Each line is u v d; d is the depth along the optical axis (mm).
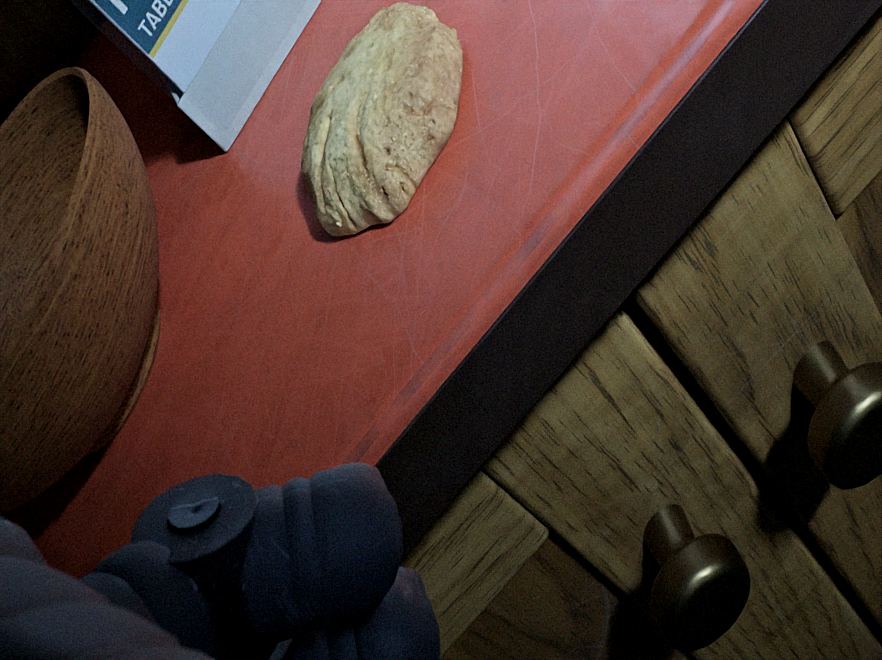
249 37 311
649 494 297
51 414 248
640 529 304
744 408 293
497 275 209
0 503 260
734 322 271
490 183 222
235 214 302
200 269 303
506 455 264
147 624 53
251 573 84
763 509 324
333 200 246
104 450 299
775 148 244
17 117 316
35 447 250
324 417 230
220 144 320
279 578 84
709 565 278
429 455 224
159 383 292
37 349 238
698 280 257
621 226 210
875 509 351
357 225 246
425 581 279
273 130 306
